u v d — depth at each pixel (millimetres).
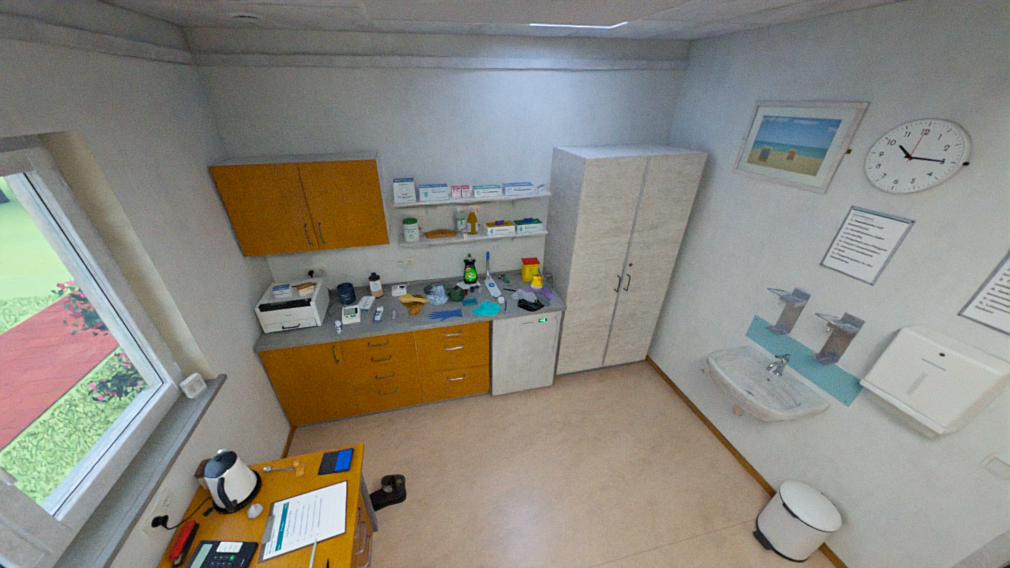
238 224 2017
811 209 1771
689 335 2697
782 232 1924
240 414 1924
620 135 2592
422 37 2032
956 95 1267
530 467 2331
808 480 1932
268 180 1939
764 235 2026
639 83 2436
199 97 1868
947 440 1385
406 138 2280
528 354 2687
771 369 1996
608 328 2826
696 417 2684
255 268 2284
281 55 1900
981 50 1202
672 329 2878
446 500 2144
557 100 2371
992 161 1205
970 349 1274
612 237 2390
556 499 2146
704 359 2575
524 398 2861
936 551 1452
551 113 2404
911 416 1439
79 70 1186
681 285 2723
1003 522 1268
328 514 1404
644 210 2339
